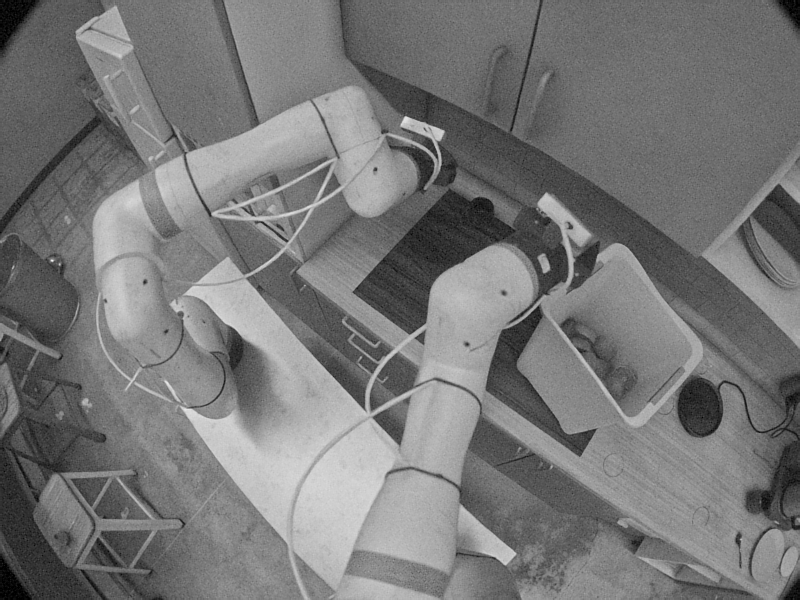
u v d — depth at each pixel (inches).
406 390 64.37
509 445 50.48
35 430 63.82
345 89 25.90
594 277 35.46
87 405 74.86
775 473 36.96
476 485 71.64
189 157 23.65
